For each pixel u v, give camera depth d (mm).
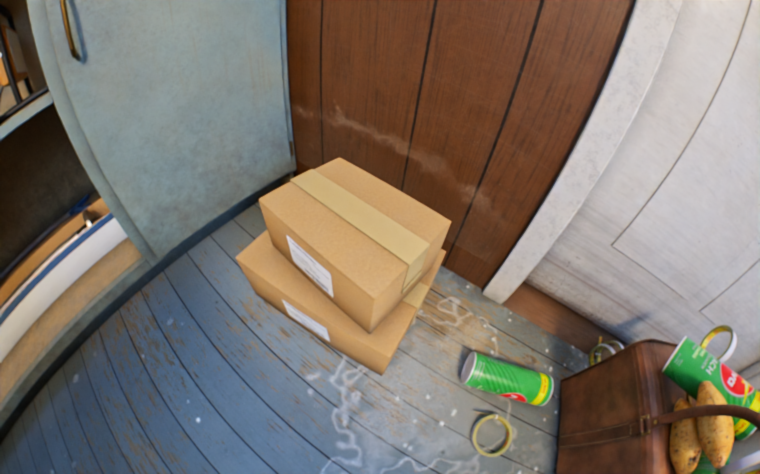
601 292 491
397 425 390
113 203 301
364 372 452
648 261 377
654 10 130
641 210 346
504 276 527
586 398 344
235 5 295
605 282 472
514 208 441
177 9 222
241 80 403
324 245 332
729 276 245
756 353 201
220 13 284
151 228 380
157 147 327
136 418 284
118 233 406
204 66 324
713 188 225
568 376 420
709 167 218
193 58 298
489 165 423
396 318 397
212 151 434
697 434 117
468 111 386
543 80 289
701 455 103
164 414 312
